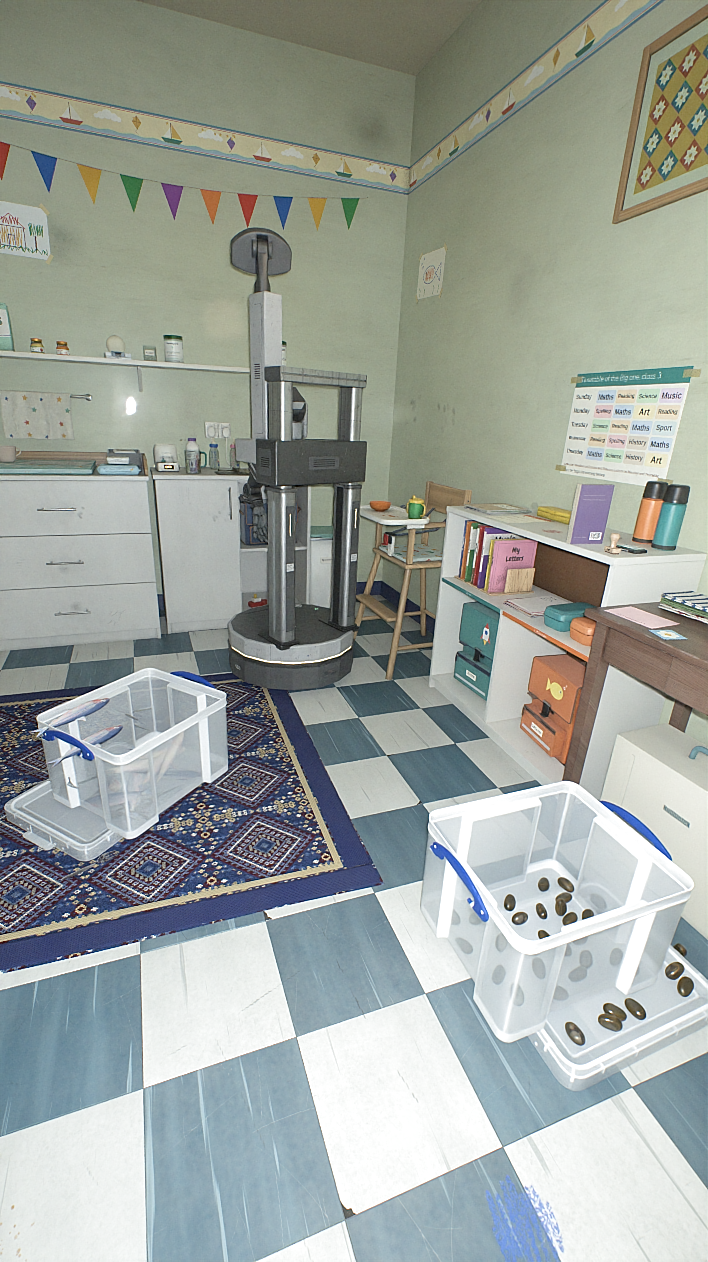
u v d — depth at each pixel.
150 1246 0.856
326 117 2.914
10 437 2.891
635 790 1.574
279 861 1.600
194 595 3.138
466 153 2.627
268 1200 0.912
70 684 2.563
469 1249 0.868
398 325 3.421
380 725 2.335
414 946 1.363
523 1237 0.883
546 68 2.112
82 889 1.478
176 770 1.837
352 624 2.664
